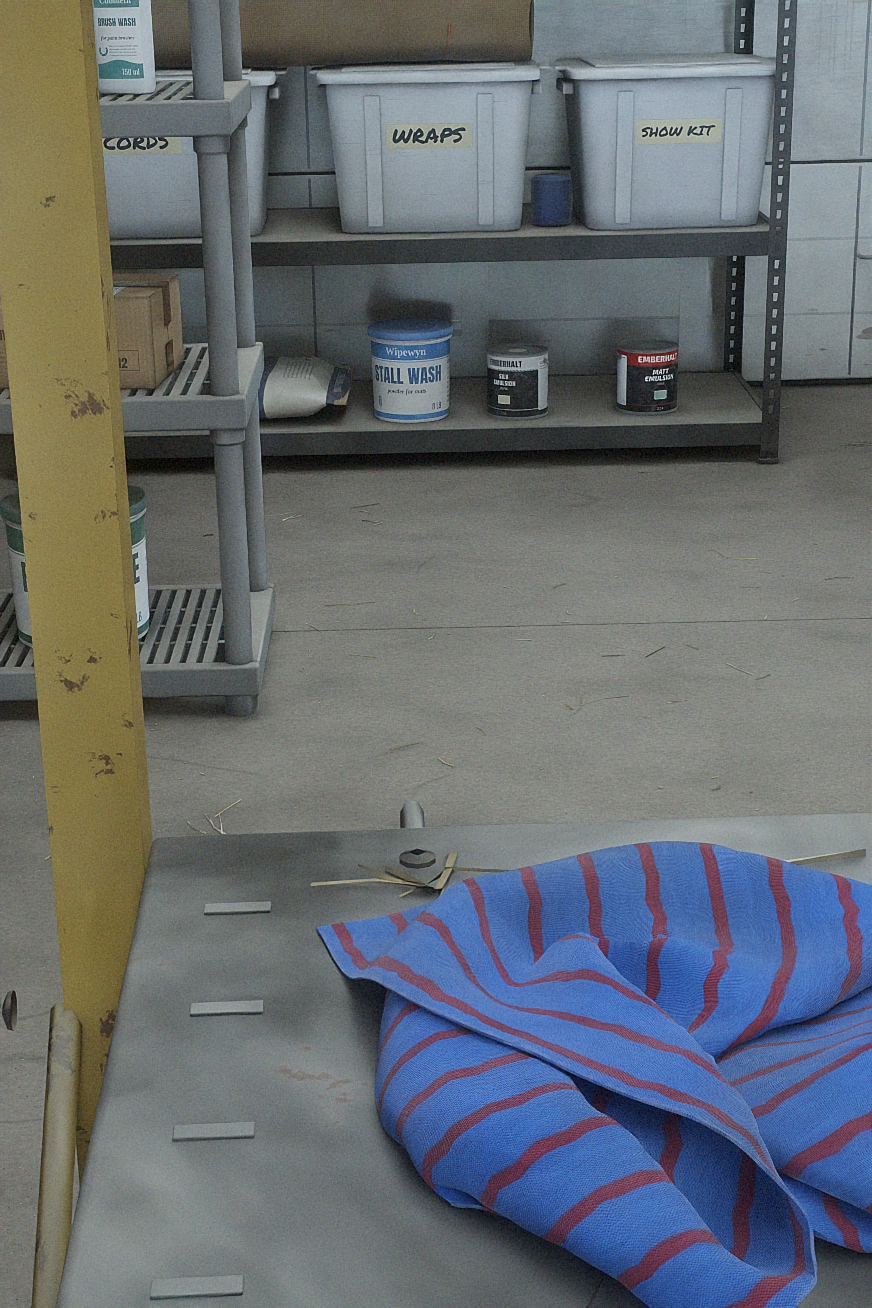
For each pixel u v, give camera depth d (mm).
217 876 633
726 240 4722
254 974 573
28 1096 2296
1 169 600
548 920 564
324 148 5460
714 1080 464
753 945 550
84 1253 454
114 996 692
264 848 652
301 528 4448
